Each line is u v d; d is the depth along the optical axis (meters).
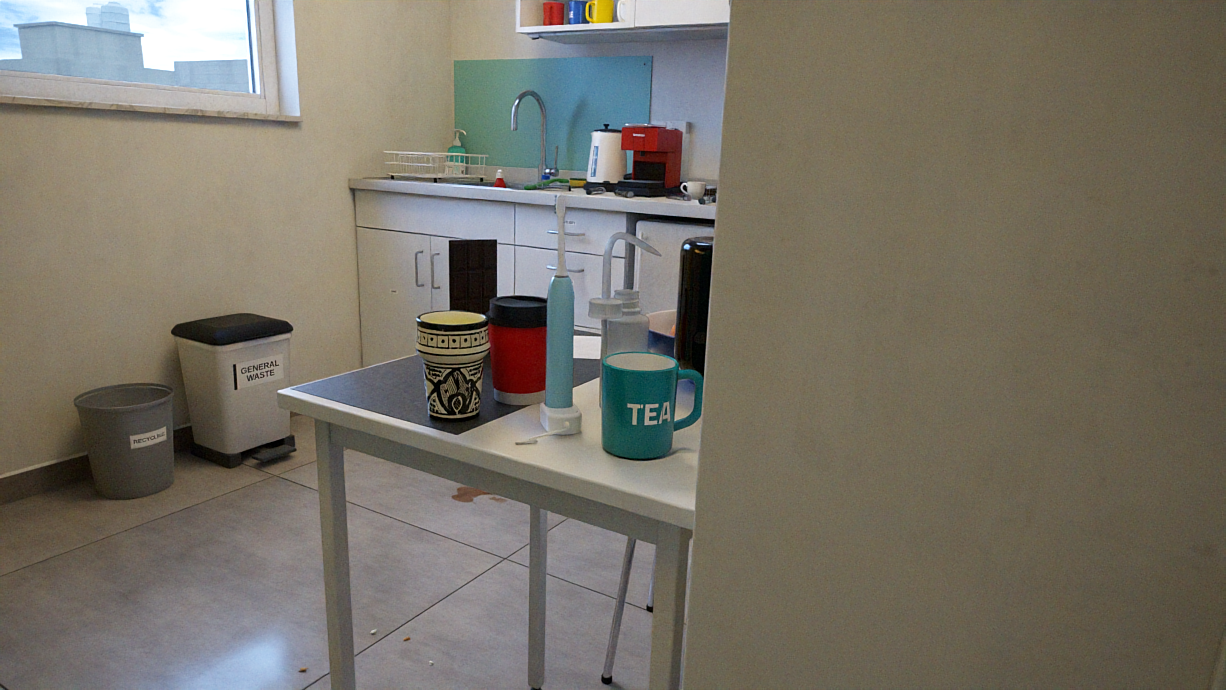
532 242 2.727
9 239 2.156
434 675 1.602
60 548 2.024
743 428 0.559
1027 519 0.475
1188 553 0.436
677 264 2.455
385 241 3.086
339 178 3.059
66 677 1.550
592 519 0.806
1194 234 0.406
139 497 2.321
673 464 0.799
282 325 2.608
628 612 1.851
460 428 0.873
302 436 2.854
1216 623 0.436
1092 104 0.416
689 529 0.708
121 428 2.240
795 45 0.488
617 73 3.061
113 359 2.444
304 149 2.904
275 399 2.645
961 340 0.473
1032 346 0.454
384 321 3.180
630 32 2.702
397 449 0.935
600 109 3.131
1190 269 0.409
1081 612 0.470
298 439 2.824
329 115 2.972
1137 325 0.426
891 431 0.506
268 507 2.297
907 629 0.527
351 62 3.018
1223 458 0.419
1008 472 0.475
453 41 3.435
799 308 0.520
